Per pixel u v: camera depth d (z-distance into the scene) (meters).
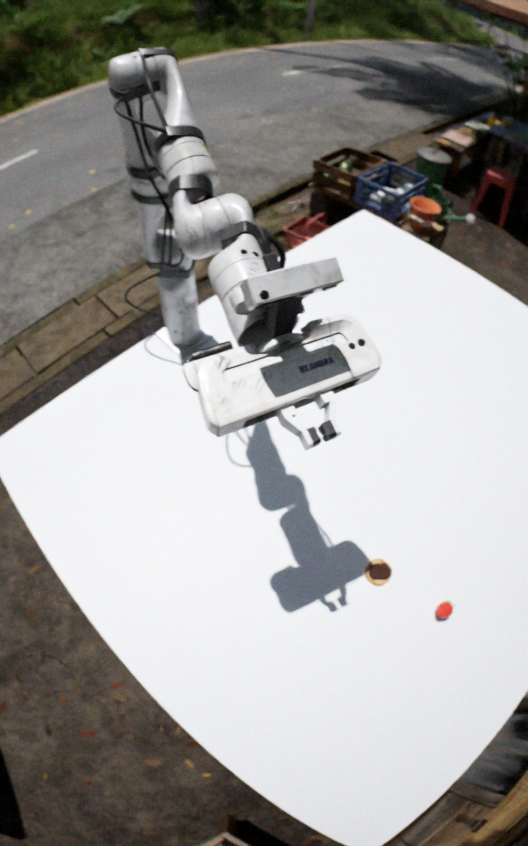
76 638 1.329
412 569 0.758
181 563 0.776
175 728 1.121
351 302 1.256
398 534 0.809
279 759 0.516
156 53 0.532
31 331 2.284
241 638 0.680
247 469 0.913
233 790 0.946
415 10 15.213
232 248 0.478
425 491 0.870
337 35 10.310
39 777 0.877
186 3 8.114
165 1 8.093
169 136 0.511
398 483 0.886
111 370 1.086
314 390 0.424
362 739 0.534
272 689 0.613
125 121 0.603
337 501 0.863
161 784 0.948
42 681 1.186
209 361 0.423
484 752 0.845
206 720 0.570
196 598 0.730
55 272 2.629
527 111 5.995
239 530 0.824
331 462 0.923
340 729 0.552
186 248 0.514
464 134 3.595
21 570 1.489
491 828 0.364
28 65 6.632
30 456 0.916
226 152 3.808
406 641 0.661
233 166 3.591
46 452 0.925
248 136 4.099
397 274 1.349
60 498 0.853
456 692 0.575
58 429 0.967
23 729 1.023
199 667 0.640
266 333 0.508
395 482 0.887
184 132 0.518
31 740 0.996
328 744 0.533
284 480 0.897
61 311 2.390
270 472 0.909
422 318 1.217
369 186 2.419
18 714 1.066
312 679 0.624
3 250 2.835
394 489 0.877
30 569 1.497
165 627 0.689
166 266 0.914
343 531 0.819
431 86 6.515
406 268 1.372
